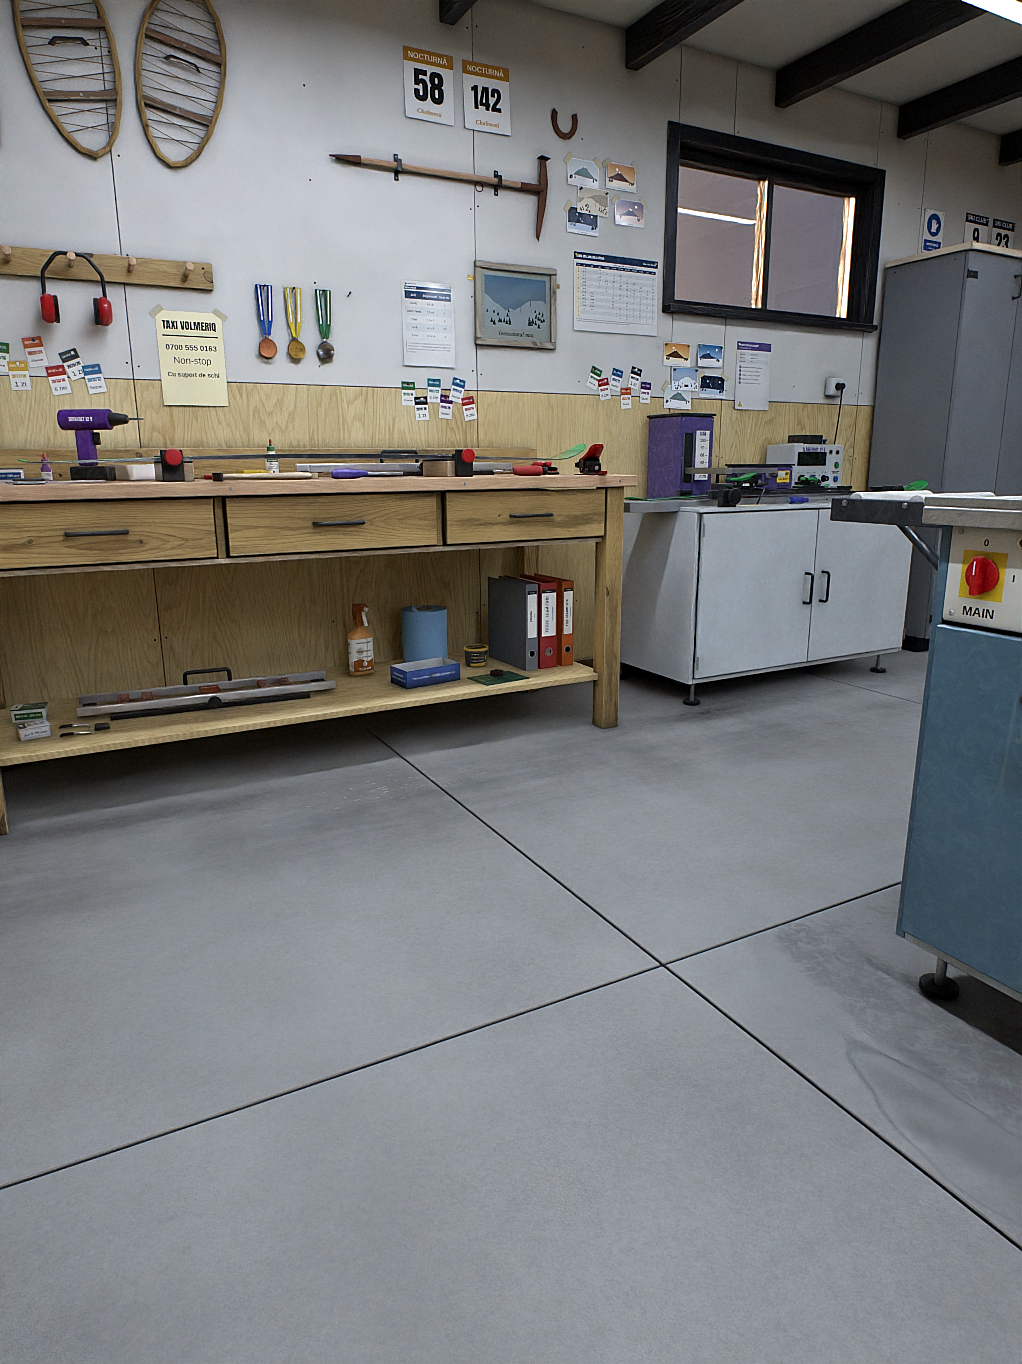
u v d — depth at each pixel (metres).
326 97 2.855
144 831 2.255
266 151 2.805
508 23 3.086
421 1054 1.392
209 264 2.780
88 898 1.904
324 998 1.541
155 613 2.950
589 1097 1.294
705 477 3.615
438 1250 1.040
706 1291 0.984
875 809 2.360
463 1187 1.132
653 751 2.854
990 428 4.120
